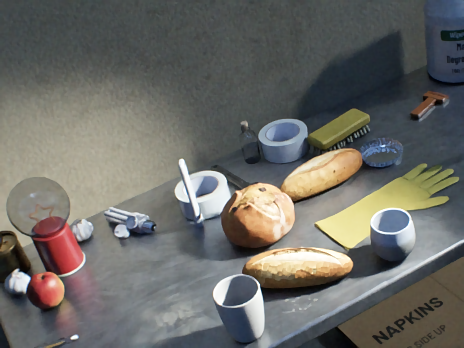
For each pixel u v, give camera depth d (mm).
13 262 1594
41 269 1630
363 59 1961
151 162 1797
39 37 1532
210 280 1517
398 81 1991
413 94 1930
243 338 1358
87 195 1755
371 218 1458
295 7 1790
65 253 1573
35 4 1498
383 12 1922
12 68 1535
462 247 1492
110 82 1652
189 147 1829
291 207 1565
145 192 1788
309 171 1641
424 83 1963
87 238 1676
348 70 1955
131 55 1646
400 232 1415
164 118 1759
